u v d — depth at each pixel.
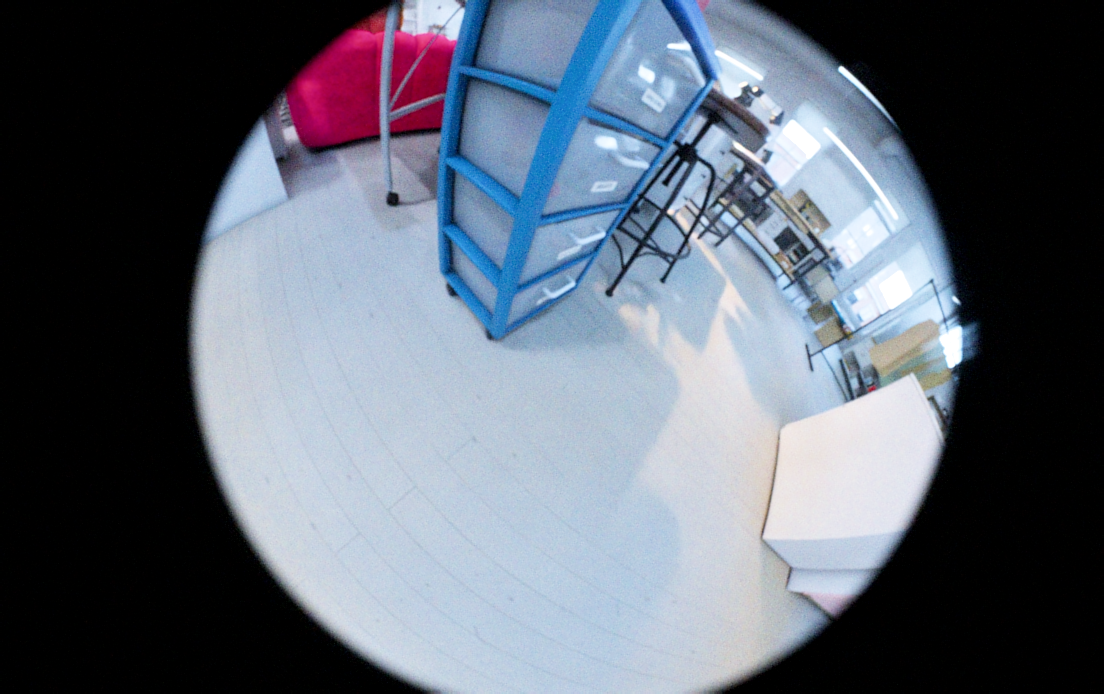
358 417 0.361
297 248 0.425
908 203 1.611
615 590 0.367
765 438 0.844
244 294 0.288
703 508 0.561
